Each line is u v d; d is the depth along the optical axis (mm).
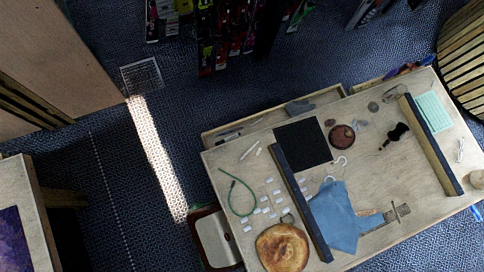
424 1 2538
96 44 2222
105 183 1983
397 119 1394
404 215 1279
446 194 1322
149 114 2136
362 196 1280
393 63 2470
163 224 1967
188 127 2149
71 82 1566
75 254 1600
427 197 1312
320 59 2407
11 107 1561
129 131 2089
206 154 1253
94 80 1636
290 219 1222
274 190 1240
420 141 1360
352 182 1291
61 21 1155
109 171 2005
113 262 1862
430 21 2629
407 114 1379
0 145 1970
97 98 1837
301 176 1273
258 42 2156
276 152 1218
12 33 1116
